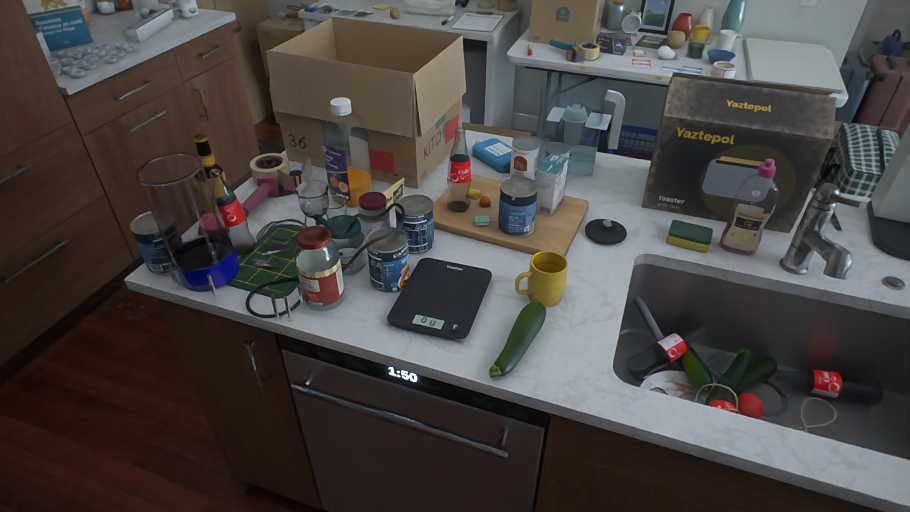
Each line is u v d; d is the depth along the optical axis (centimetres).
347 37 176.1
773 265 133.7
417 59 171.6
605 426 102.2
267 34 357.9
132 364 229.8
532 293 121.7
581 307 122.7
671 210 149.9
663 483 110.5
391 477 146.0
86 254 239.0
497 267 132.9
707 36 293.3
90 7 281.5
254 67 387.8
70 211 228.1
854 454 95.6
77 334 242.4
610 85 350.0
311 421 143.6
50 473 193.1
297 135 164.0
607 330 117.5
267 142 369.8
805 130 129.0
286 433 151.8
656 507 115.6
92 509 183.5
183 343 143.0
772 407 132.8
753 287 133.4
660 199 149.1
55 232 224.0
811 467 93.8
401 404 125.6
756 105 133.3
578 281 129.2
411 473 141.4
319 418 141.3
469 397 115.9
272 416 149.0
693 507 111.6
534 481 125.1
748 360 130.0
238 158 314.8
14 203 206.9
